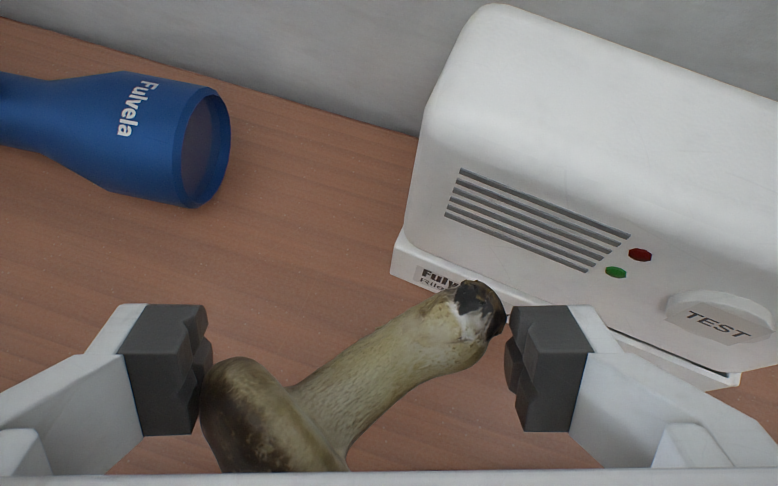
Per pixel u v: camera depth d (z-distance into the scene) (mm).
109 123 172
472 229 142
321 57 211
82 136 174
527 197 117
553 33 117
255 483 56
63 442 81
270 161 215
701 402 79
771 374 196
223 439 88
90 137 173
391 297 199
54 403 78
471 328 102
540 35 116
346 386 99
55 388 78
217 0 199
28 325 189
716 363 155
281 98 227
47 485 55
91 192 207
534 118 109
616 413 88
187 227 204
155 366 89
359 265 202
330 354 191
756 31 144
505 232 135
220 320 193
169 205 207
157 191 181
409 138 222
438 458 181
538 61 114
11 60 225
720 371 159
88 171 180
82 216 204
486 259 155
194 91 178
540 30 117
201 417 94
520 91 111
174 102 174
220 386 91
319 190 212
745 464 69
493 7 120
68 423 81
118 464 176
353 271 202
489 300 104
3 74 191
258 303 196
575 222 119
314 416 96
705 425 75
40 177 208
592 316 100
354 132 222
